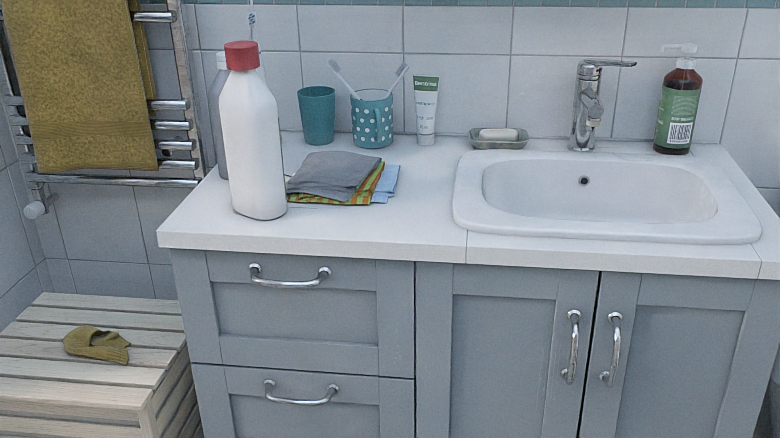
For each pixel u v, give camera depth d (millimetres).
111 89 1351
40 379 1287
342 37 1347
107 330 1369
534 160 1261
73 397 1230
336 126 1432
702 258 964
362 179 1150
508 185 1275
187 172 1526
